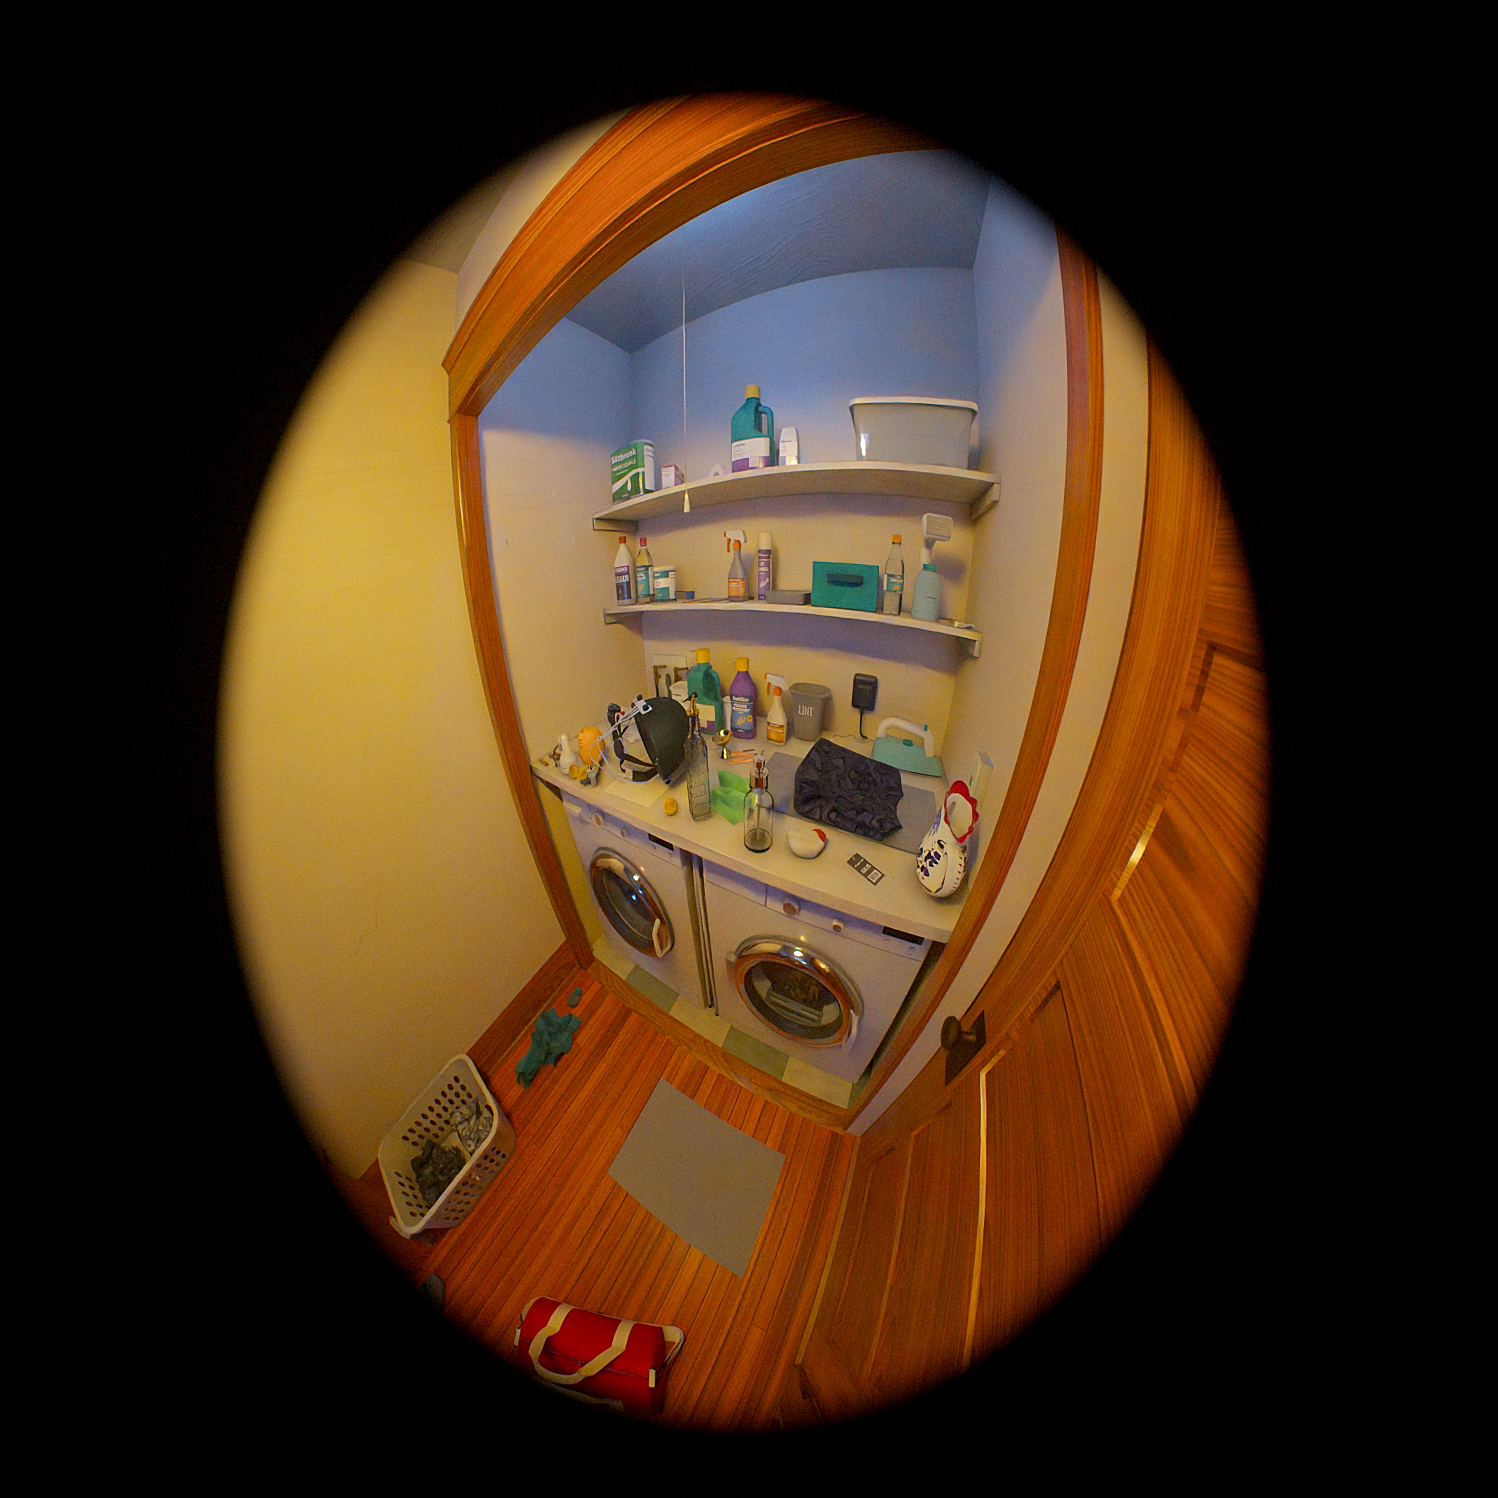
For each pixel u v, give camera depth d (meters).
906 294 0.601
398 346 0.324
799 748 1.208
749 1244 0.634
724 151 0.145
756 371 0.936
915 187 0.283
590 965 1.499
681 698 1.436
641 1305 0.457
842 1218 0.674
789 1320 0.440
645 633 1.652
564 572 1.136
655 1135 0.917
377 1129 0.452
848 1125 0.882
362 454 0.364
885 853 0.745
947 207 0.301
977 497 0.720
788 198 0.398
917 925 0.581
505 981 1.081
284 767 0.331
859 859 0.733
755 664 1.427
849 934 0.760
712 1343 0.387
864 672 1.215
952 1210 0.255
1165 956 0.116
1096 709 0.245
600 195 0.202
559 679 1.224
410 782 0.702
